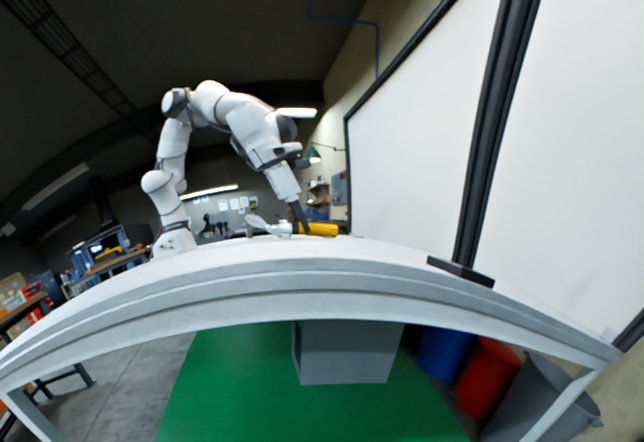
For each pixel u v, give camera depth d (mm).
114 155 1591
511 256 194
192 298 155
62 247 3987
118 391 1478
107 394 1488
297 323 722
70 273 2066
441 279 113
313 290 153
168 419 837
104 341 193
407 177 376
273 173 285
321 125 1026
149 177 402
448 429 598
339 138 978
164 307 161
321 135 1185
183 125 258
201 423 793
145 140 1453
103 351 203
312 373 792
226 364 1020
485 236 241
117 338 192
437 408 665
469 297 112
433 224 421
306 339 680
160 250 699
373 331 621
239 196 3616
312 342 687
